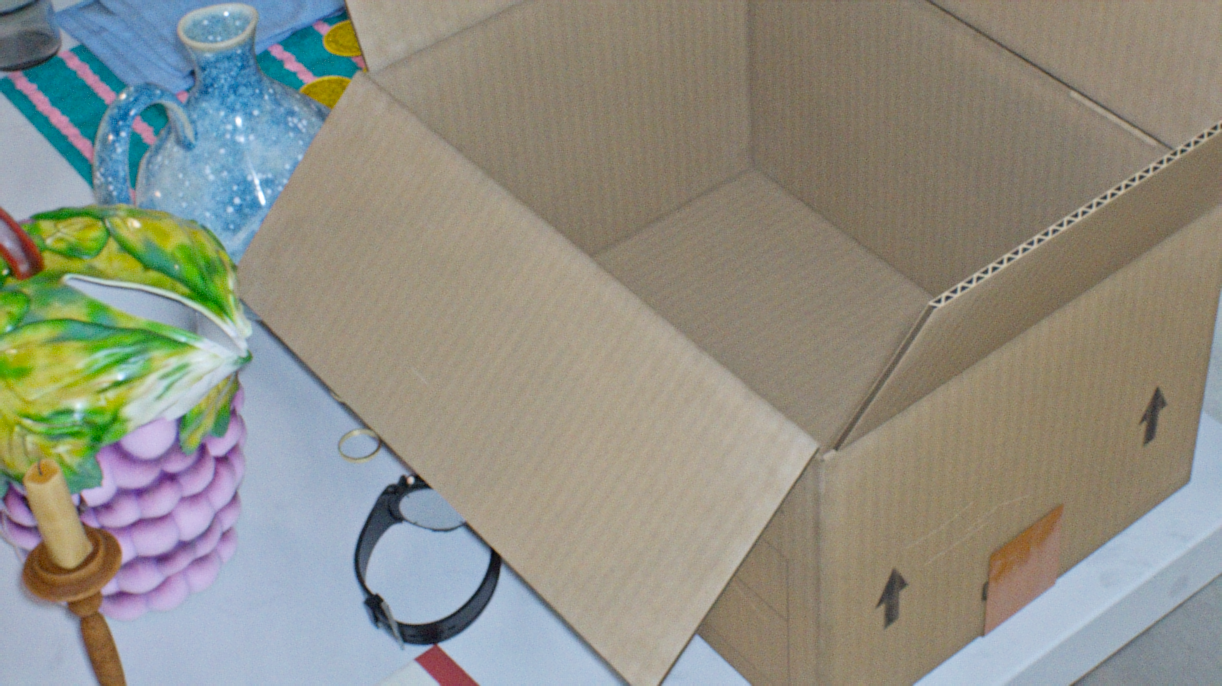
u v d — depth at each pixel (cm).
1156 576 106.8
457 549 108.9
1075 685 141.2
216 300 97.3
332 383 101.4
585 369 93.6
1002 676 102.1
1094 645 106.3
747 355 118.0
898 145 117.1
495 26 110.6
